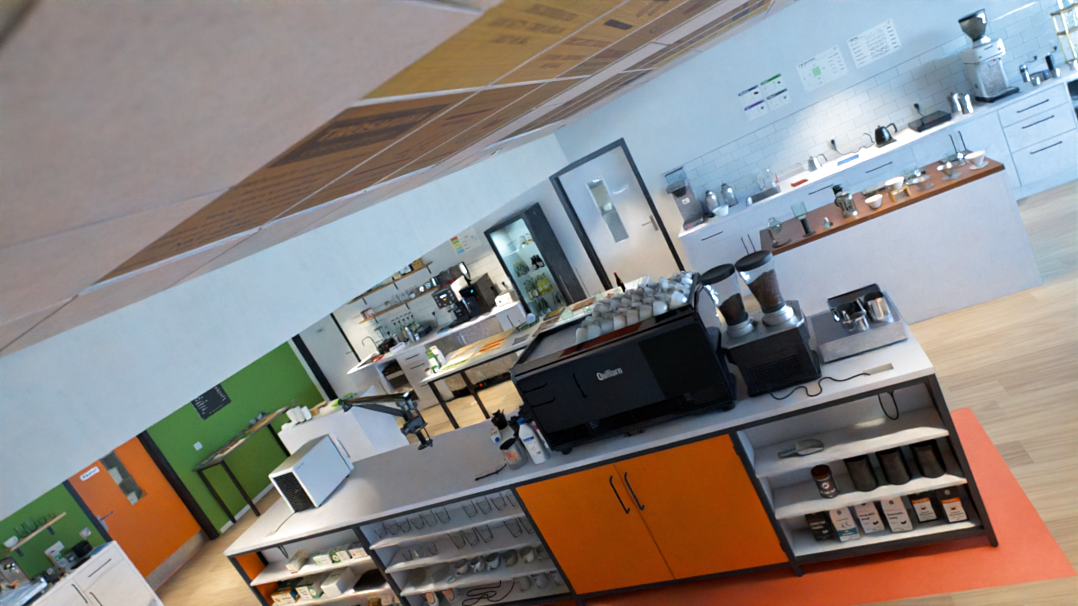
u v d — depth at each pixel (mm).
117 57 472
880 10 5596
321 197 2047
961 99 5244
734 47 6082
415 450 4162
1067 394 2982
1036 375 3211
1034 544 2360
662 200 6862
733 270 2567
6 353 1694
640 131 6662
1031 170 5142
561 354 2818
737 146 6412
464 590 3768
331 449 4270
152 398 2067
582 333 2785
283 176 1350
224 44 547
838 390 2404
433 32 840
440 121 1754
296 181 1498
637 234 7209
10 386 1729
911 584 2465
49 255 932
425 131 1795
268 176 1267
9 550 5536
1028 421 2949
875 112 5908
